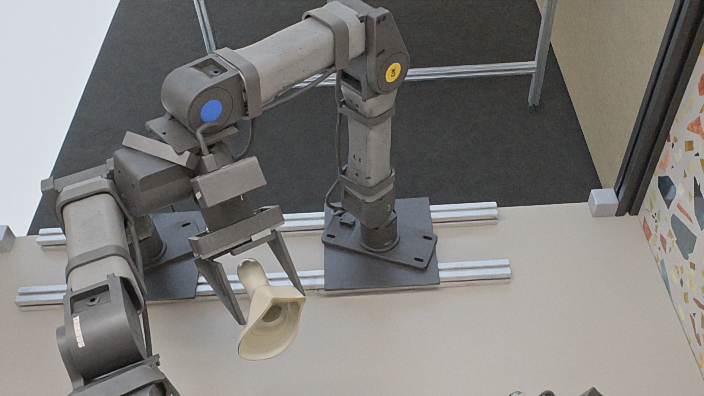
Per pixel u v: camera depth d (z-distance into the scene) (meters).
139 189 0.689
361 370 1.033
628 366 1.012
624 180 1.150
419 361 1.038
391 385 1.014
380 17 0.778
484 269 1.115
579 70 2.675
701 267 0.979
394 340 1.065
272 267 1.174
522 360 1.029
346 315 1.100
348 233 1.155
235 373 1.042
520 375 1.013
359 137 0.944
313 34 0.762
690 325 1.024
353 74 0.865
